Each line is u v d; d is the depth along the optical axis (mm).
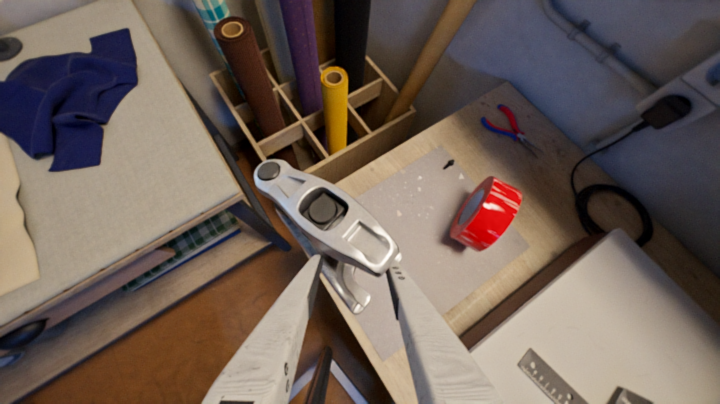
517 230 540
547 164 591
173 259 1008
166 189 561
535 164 590
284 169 190
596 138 569
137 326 1038
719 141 423
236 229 1107
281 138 964
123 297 1049
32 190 557
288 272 1378
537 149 603
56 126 586
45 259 511
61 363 973
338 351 1261
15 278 498
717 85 372
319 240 152
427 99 973
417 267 512
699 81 378
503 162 591
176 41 951
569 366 387
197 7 718
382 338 471
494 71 689
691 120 405
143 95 640
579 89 548
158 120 617
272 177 186
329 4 881
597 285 425
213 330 1284
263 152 972
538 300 416
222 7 734
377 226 150
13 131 557
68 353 984
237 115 957
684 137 454
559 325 405
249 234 1138
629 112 499
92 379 1213
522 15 566
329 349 1245
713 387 380
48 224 534
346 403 1193
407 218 544
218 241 1095
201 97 1188
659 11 405
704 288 507
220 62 1106
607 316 410
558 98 592
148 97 639
